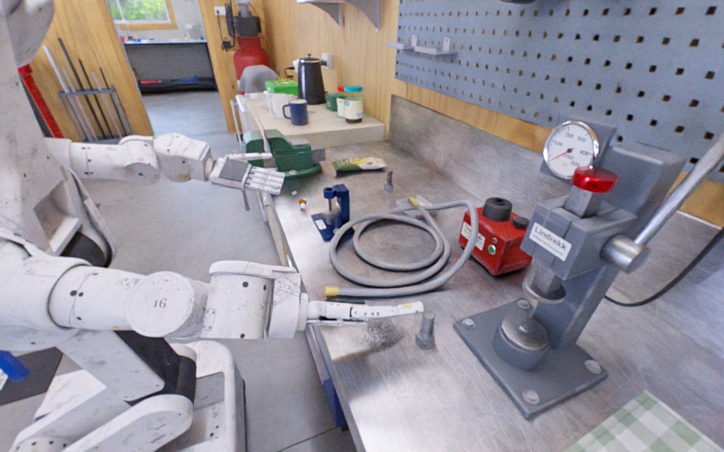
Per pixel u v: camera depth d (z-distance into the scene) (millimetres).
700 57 460
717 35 440
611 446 403
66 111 3370
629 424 425
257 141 988
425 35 1031
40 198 483
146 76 6569
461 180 1012
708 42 449
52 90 3445
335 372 502
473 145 928
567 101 651
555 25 641
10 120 433
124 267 1995
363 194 979
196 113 5195
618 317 579
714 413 439
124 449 754
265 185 828
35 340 517
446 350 520
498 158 850
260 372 1408
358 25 1509
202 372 997
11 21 505
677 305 547
